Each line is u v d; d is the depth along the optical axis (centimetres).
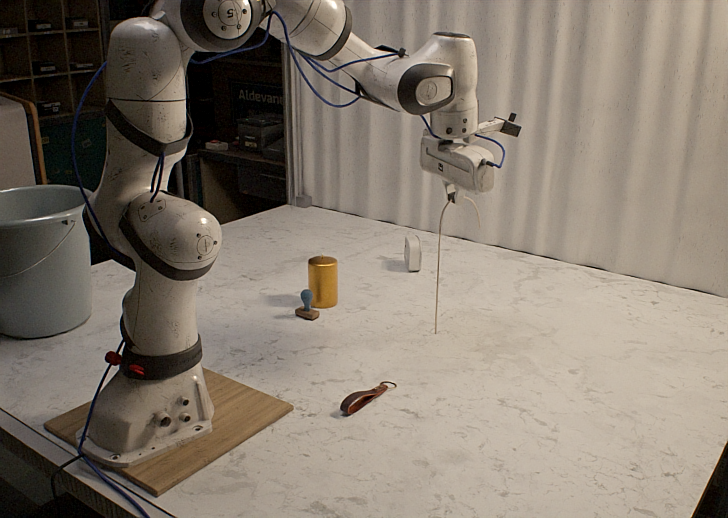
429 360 143.7
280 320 160.3
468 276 186.5
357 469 110.8
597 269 192.3
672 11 164.1
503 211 205.1
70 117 372.9
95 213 109.5
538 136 192.4
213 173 298.1
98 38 380.0
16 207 160.3
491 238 209.3
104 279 181.5
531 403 129.2
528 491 106.4
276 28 109.6
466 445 117.0
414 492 105.9
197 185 296.7
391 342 150.9
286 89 232.4
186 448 113.6
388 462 112.6
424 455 114.4
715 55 161.2
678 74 167.2
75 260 149.6
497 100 195.6
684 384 136.0
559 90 185.4
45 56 377.2
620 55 174.2
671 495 105.4
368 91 133.1
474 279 184.6
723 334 156.2
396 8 205.9
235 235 215.2
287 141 238.3
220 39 97.8
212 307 166.4
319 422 122.7
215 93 690.3
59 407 126.0
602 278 186.3
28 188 160.6
